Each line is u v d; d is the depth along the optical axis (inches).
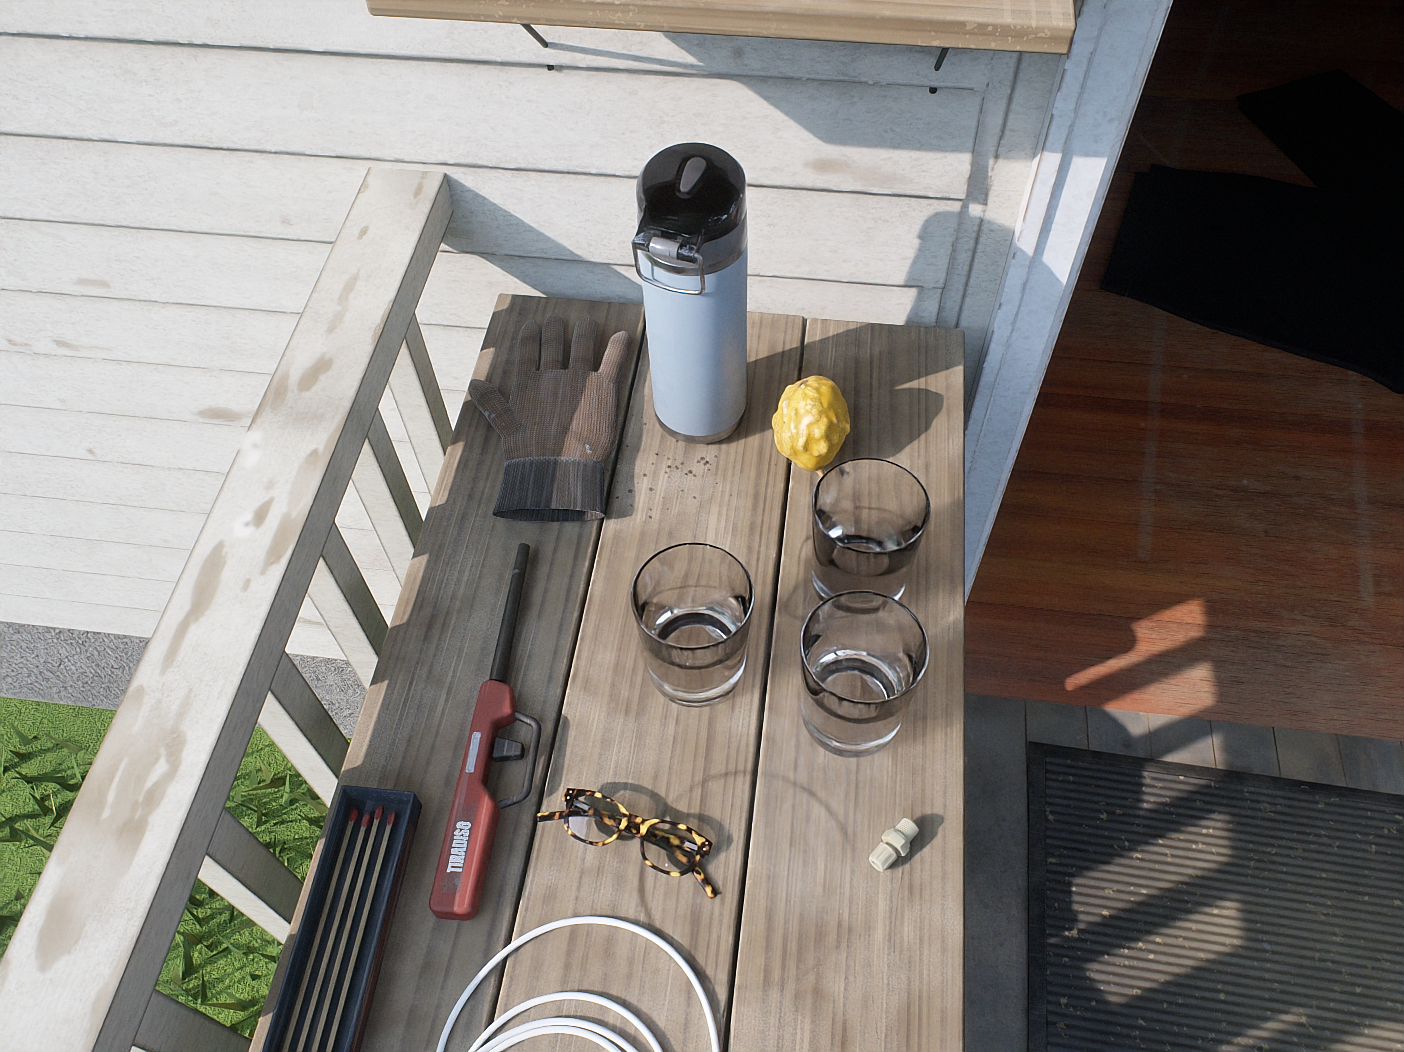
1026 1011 56.08
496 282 42.91
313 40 34.99
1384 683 65.76
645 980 28.18
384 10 26.76
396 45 34.74
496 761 31.25
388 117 37.16
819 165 36.36
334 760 36.16
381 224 37.49
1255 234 86.71
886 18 25.26
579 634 33.89
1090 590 69.78
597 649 33.54
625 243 40.24
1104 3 30.22
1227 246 86.17
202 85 37.18
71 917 24.71
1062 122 33.33
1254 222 87.50
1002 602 69.43
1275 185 90.46
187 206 41.63
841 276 40.08
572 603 34.46
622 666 33.20
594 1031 27.53
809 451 35.71
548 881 29.64
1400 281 83.01
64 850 25.57
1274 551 71.10
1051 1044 54.97
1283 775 62.73
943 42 25.55
